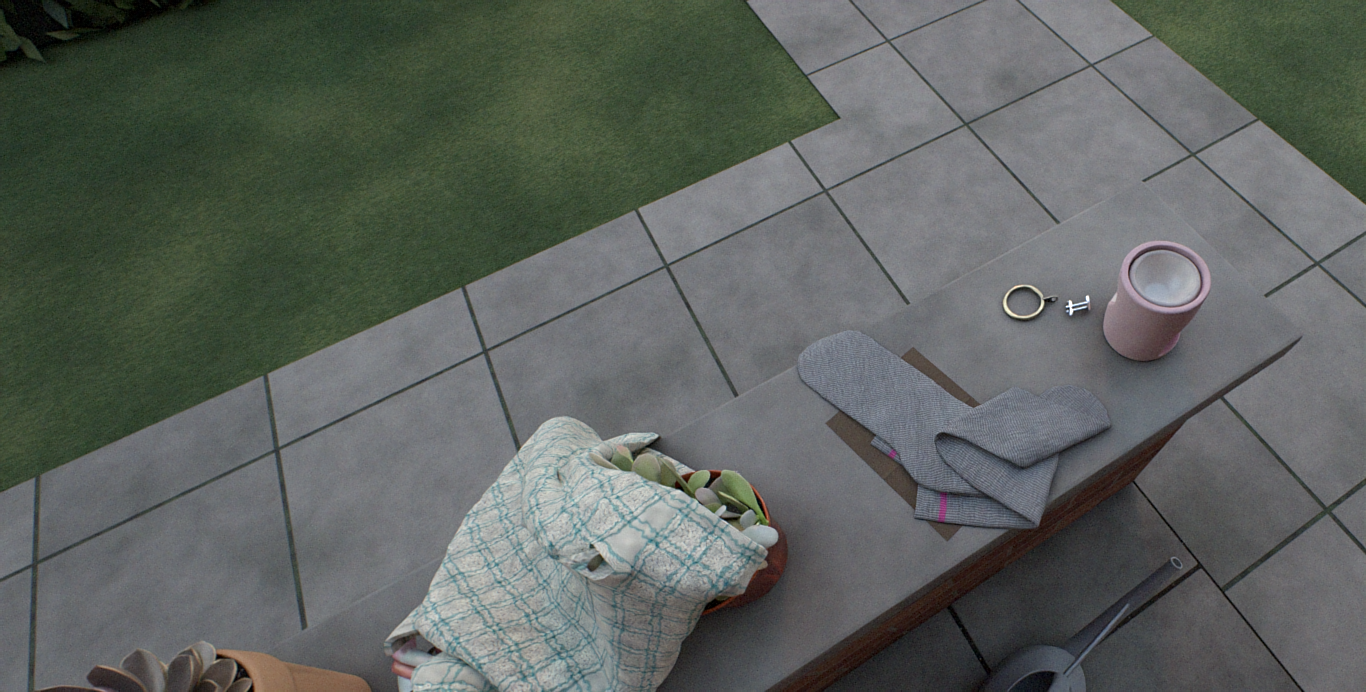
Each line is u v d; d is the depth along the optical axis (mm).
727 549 318
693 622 356
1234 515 1062
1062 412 521
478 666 368
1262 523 1055
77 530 1090
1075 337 565
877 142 1475
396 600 473
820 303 1273
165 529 1088
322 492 1113
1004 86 1554
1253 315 572
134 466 1142
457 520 1085
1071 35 1637
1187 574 1023
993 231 1349
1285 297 1258
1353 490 1078
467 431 1161
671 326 1256
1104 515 1067
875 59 1609
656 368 1213
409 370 1222
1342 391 1162
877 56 1614
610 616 337
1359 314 1237
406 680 406
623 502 321
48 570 1060
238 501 1108
